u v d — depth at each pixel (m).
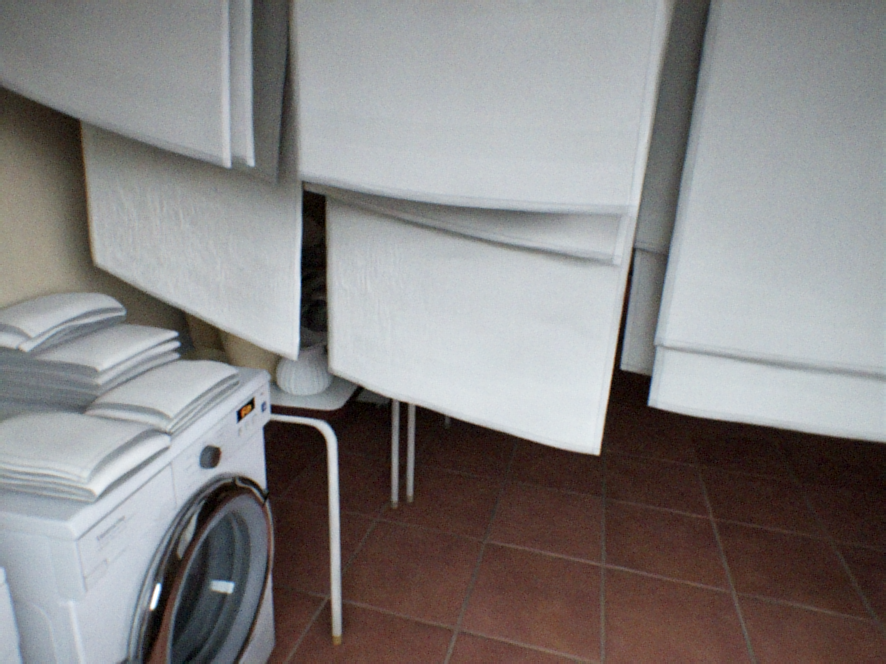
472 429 2.937
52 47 0.936
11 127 1.284
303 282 2.040
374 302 1.067
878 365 0.799
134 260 1.227
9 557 0.818
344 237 1.052
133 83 0.906
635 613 1.793
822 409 0.878
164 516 0.992
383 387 1.107
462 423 2.992
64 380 1.106
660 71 0.826
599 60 0.692
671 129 0.915
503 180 0.764
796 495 2.476
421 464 2.585
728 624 1.767
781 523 2.277
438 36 0.743
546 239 0.899
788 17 0.726
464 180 0.782
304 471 2.492
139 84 0.903
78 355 1.109
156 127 0.914
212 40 0.847
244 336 1.192
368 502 2.291
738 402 0.913
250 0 0.862
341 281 1.079
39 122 1.354
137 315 1.752
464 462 2.618
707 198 0.810
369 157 0.813
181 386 1.095
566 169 0.738
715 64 0.763
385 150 0.803
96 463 0.833
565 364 0.987
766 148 0.771
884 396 0.847
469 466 2.586
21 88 0.976
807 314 0.809
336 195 0.985
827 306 0.799
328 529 2.119
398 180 0.811
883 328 0.785
